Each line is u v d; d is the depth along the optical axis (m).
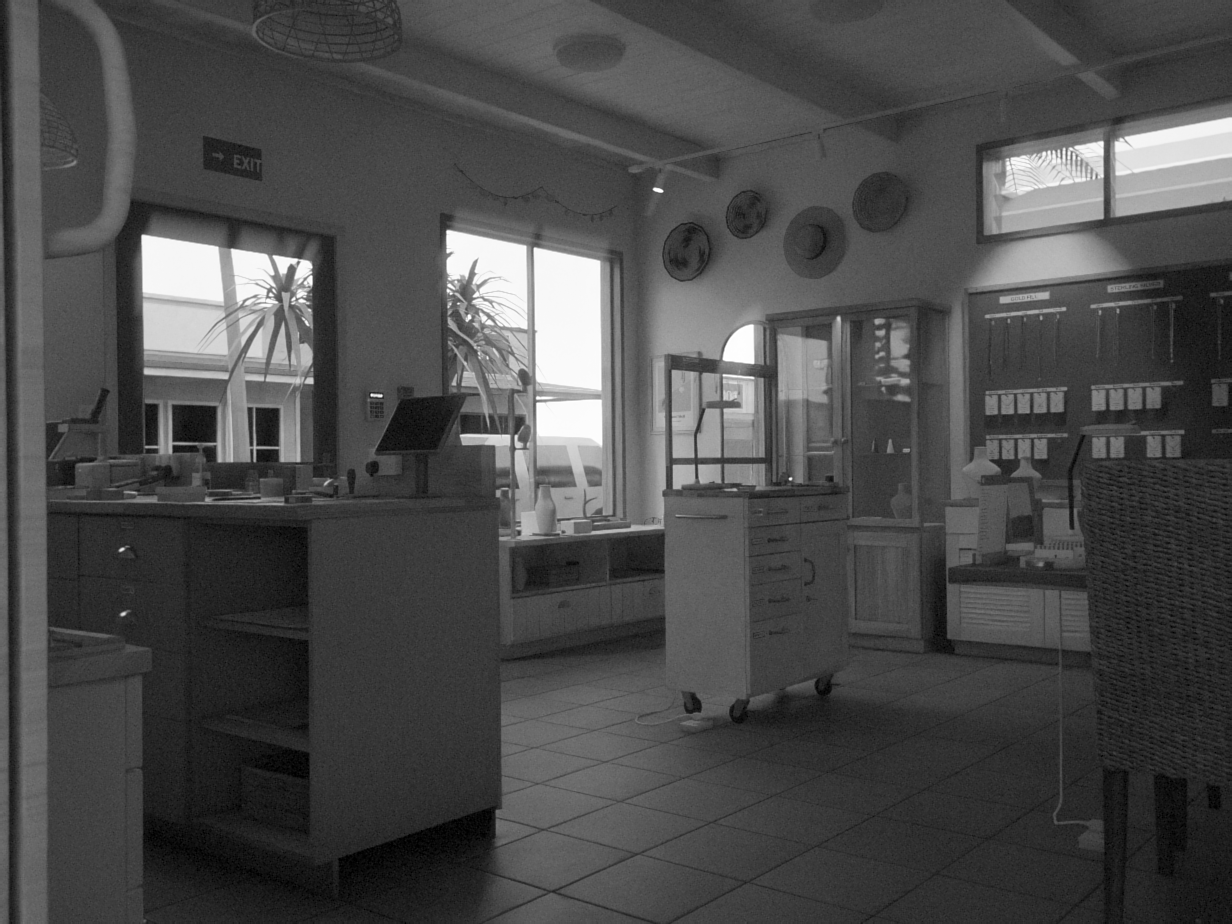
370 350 5.948
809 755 3.977
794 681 4.661
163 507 3.005
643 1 4.713
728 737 4.250
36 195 0.471
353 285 5.869
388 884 2.802
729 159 7.214
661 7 4.807
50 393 4.697
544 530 6.303
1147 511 2.370
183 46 5.168
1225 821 3.229
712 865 2.902
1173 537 2.344
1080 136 5.951
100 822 1.287
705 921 2.550
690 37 4.965
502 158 6.707
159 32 5.075
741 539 4.393
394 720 2.857
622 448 7.514
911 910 2.602
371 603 2.806
